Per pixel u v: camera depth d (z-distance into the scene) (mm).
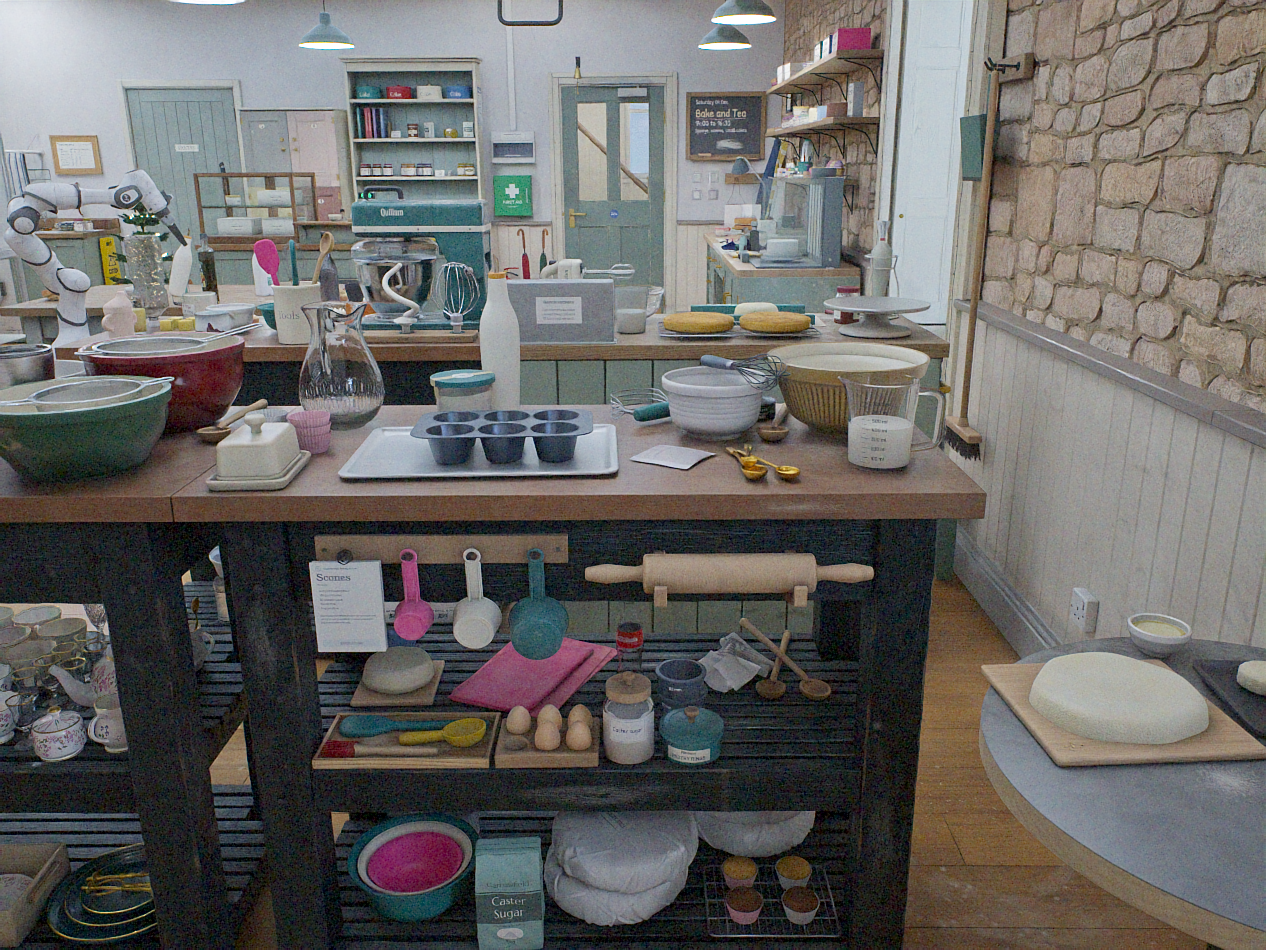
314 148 8113
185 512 1494
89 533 1560
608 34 8346
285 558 1552
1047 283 2987
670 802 1673
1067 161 2839
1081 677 1201
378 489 1511
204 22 8345
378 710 1844
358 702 1852
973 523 3484
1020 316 3181
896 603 1561
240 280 6749
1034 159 3077
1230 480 1967
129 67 8450
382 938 1812
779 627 2946
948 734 2616
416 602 1559
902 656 1587
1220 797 1035
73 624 2076
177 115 8559
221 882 1802
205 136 8606
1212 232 2127
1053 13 2935
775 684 1898
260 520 1497
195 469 1617
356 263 2894
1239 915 874
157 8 8318
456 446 1610
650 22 8318
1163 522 2218
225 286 5408
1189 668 1297
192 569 3400
